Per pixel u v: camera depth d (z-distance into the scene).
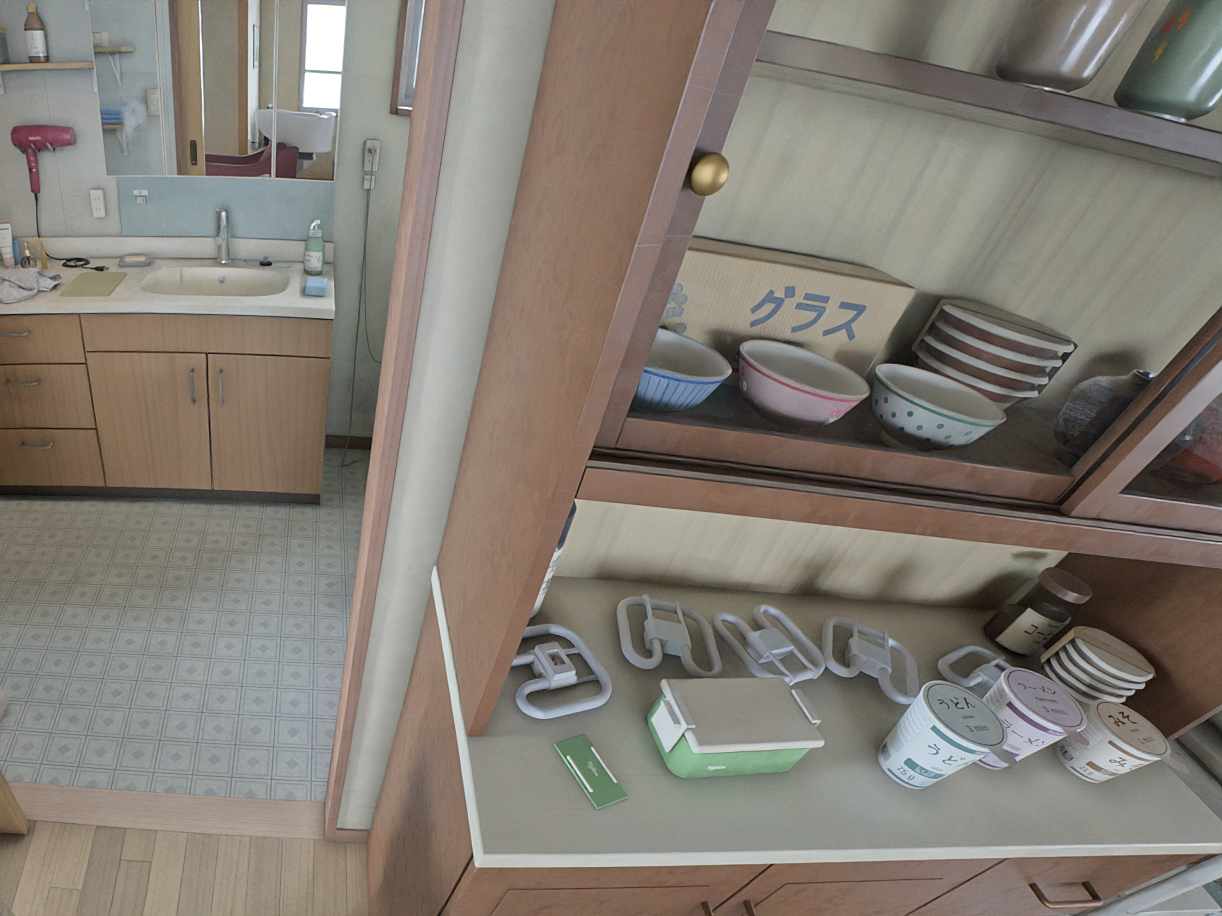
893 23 0.453
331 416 2.706
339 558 2.280
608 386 0.430
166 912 1.403
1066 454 0.572
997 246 0.568
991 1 0.434
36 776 1.624
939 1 0.439
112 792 1.607
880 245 0.581
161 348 1.991
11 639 1.949
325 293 1.960
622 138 0.371
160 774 1.652
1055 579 0.795
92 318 1.918
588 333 0.431
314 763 1.698
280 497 2.478
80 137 1.950
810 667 0.790
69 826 1.534
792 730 0.665
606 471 0.479
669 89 0.315
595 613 0.879
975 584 0.904
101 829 1.534
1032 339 0.518
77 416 2.164
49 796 1.586
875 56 0.314
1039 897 0.712
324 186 2.053
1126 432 0.446
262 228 2.158
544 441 0.519
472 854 0.675
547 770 0.697
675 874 0.673
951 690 0.660
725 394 0.608
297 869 1.492
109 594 2.106
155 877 1.459
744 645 0.849
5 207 2.104
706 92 0.301
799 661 0.833
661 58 0.321
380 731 1.231
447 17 0.487
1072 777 0.706
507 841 0.637
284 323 1.929
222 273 2.162
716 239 0.594
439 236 0.625
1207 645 0.677
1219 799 0.711
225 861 1.497
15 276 1.904
